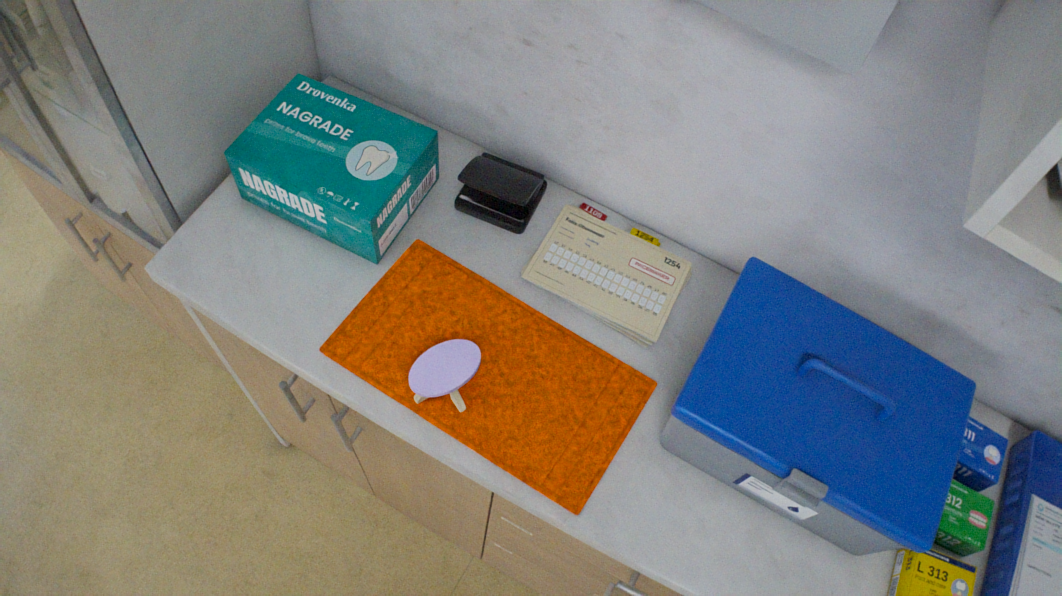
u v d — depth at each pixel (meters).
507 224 1.058
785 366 0.819
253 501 1.688
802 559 0.860
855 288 0.965
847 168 0.818
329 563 1.635
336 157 0.975
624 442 0.922
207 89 0.965
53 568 1.533
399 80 1.123
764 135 0.848
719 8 0.662
